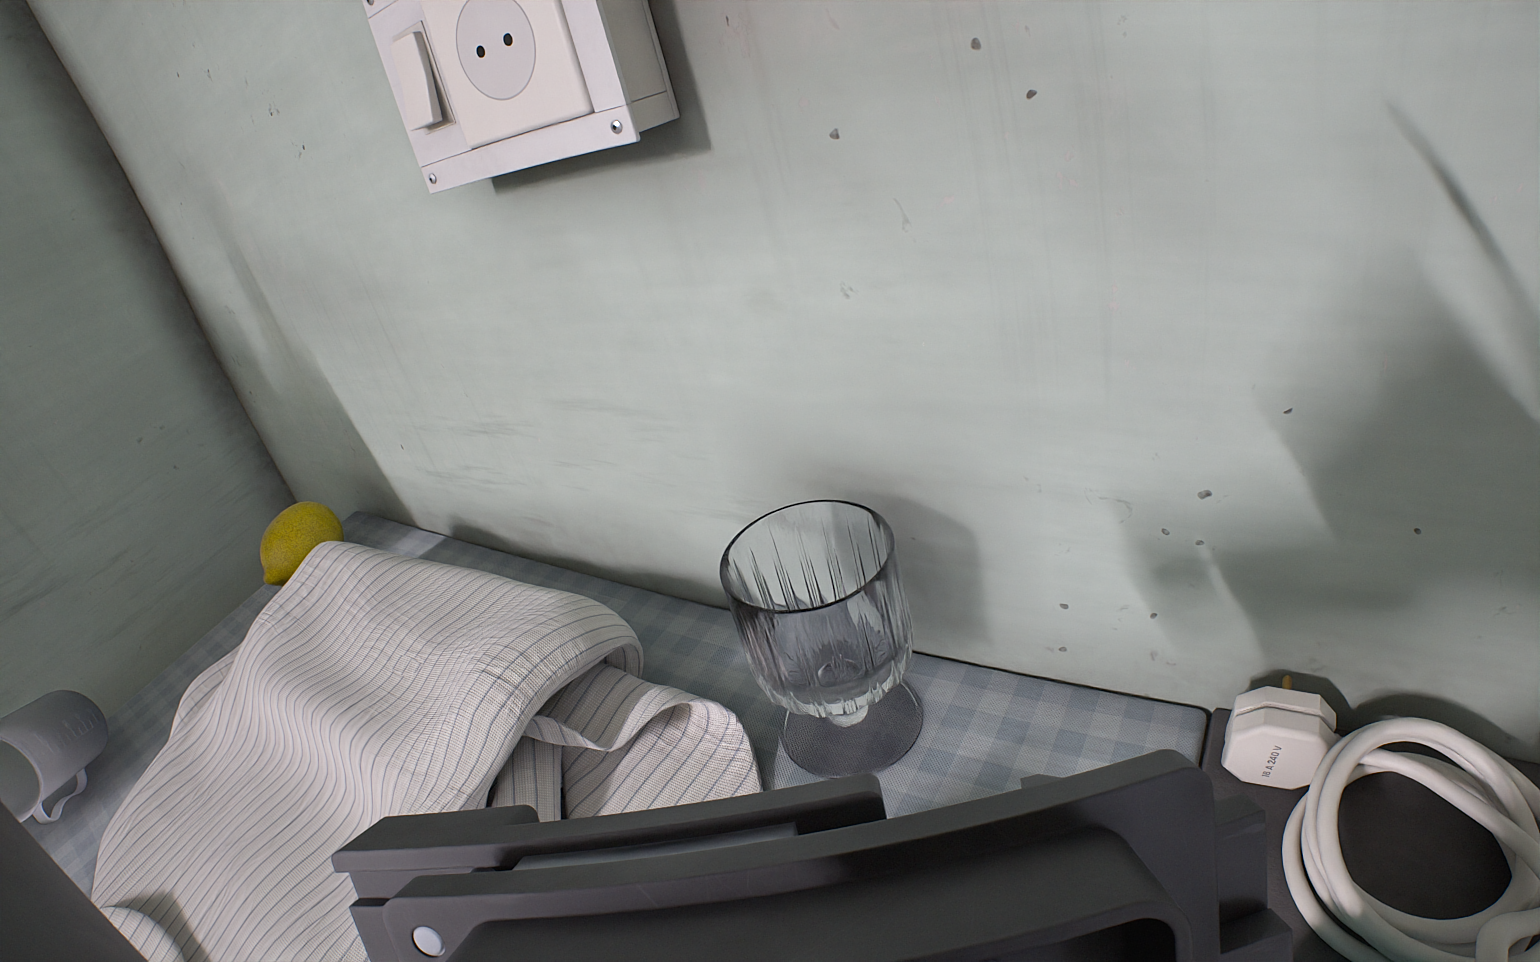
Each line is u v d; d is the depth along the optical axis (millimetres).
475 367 493
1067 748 353
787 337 350
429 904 84
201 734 464
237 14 401
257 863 360
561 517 548
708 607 509
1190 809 78
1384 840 257
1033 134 241
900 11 236
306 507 635
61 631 640
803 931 72
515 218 391
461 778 346
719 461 425
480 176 334
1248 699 301
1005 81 234
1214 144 210
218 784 430
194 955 323
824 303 329
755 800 103
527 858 100
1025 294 280
